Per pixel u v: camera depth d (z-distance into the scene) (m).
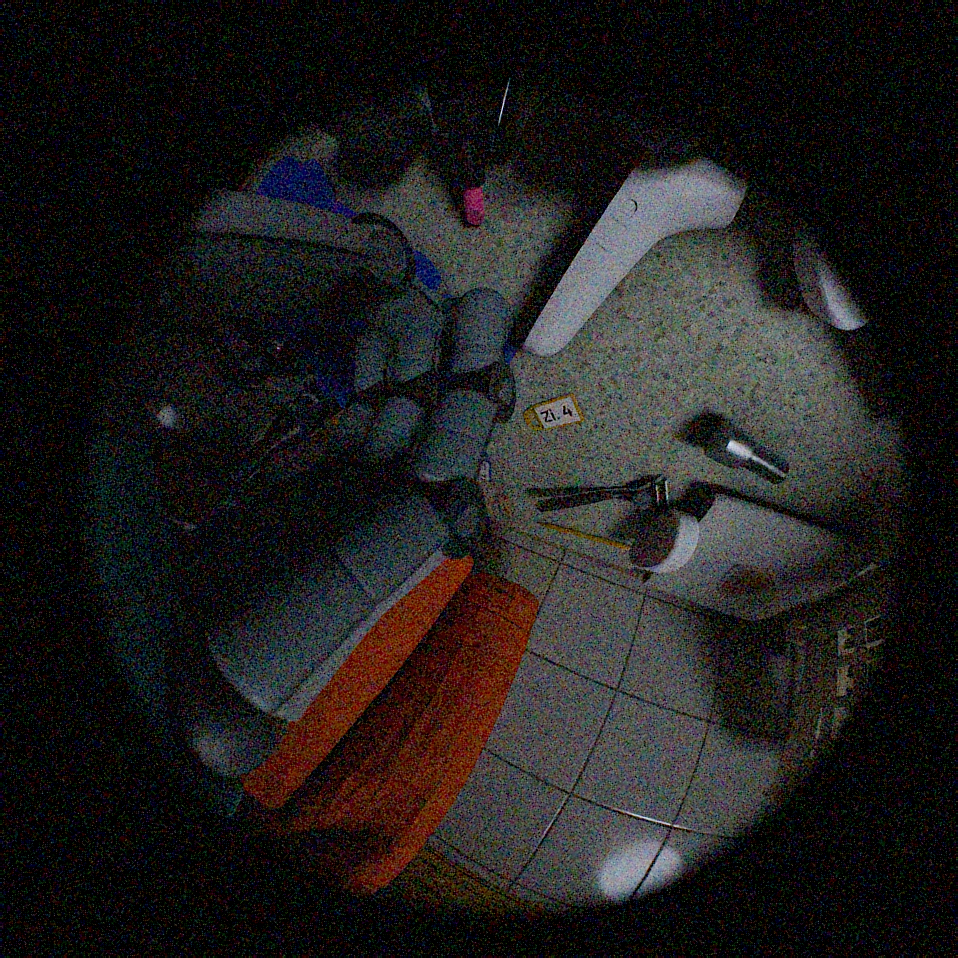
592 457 0.220
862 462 0.069
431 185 0.092
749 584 0.188
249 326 0.254
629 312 0.116
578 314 0.109
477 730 0.178
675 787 0.154
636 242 0.069
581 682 0.271
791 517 0.120
